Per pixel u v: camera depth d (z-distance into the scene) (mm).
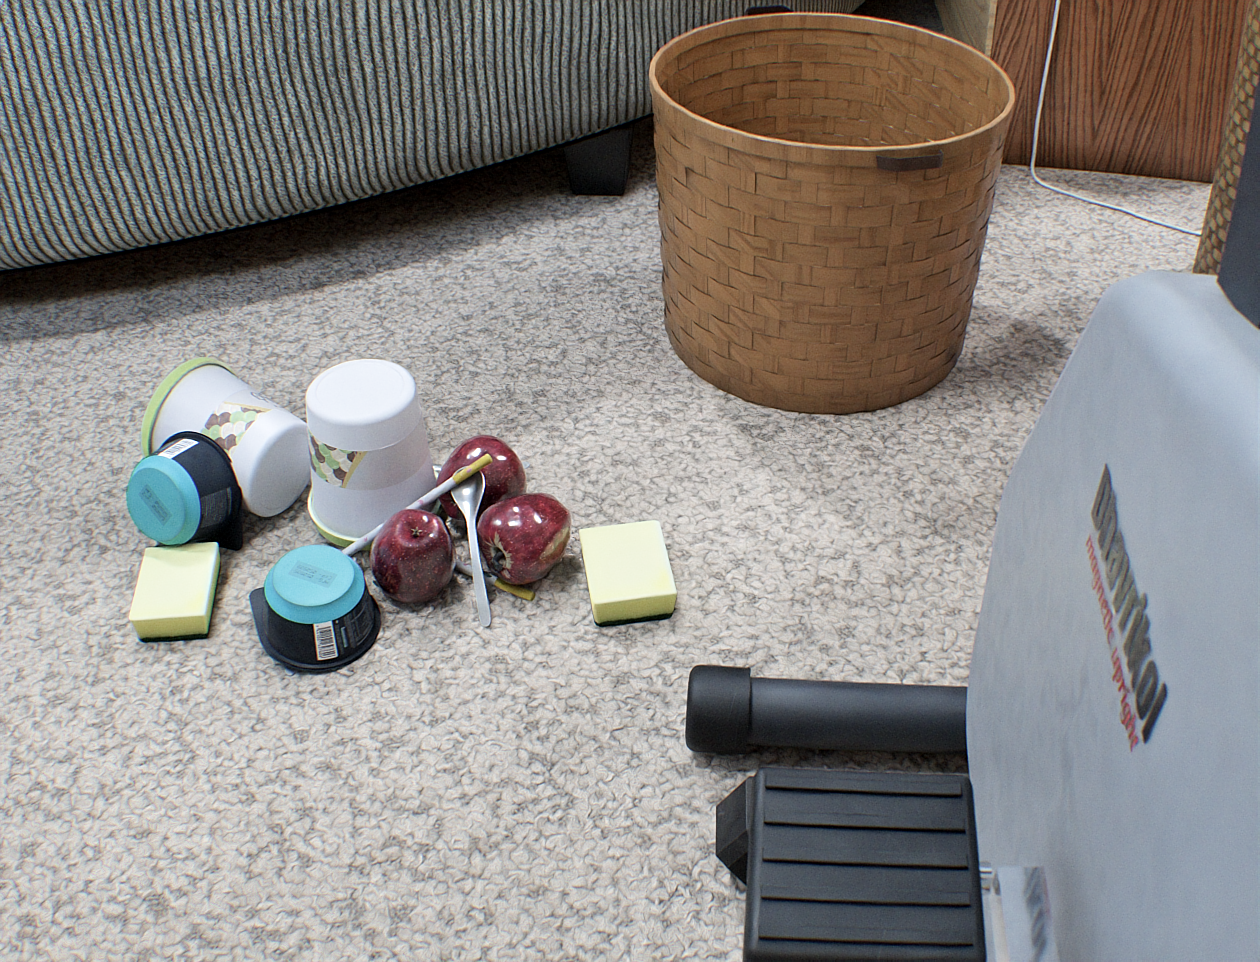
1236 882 309
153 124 1171
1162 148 1612
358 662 971
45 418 1223
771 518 1102
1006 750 623
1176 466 390
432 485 1079
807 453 1171
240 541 1062
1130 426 444
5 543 1074
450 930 788
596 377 1266
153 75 1137
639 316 1353
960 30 1756
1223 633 339
